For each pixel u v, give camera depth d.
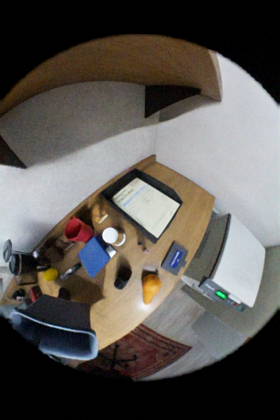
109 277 0.253
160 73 0.071
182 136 0.358
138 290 0.232
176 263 0.266
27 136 0.081
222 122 0.184
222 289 0.194
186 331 0.449
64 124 0.134
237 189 0.310
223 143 0.242
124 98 0.182
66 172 0.229
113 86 0.128
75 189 0.297
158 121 0.372
